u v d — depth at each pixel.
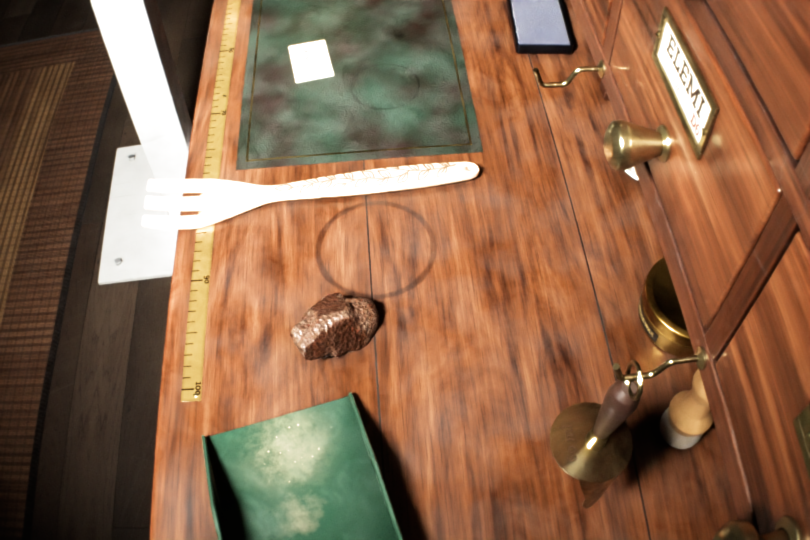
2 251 1.785
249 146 0.708
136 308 1.681
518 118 0.719
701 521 0.486
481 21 0.811
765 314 0.267
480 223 0.645
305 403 0.553
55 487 1.427
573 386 0.553
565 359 0.567
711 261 0.315
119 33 1.367
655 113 0.368
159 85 1.488
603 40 0.442
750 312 0.280
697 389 0.464
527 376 0.560
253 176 0.685
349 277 0.617
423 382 0.560
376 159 0.692
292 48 0.790
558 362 0.566
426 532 0.494
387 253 0.630
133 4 1.320
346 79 0.759
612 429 0.373
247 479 0.517
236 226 0.652
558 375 0.559
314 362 0.573
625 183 0.668
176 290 0.615
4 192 1.905
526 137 0.704
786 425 0.251
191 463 0.526
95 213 1.852
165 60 1.484
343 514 0.500
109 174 1.929
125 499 1.416
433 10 0.824
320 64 0.773
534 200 0.658
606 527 0.489
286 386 0.561
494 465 0.520
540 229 0.640
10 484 1.422
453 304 0.599
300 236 0.643
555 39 0.772
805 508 0.234
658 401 0.543
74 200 1.874
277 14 0.830
